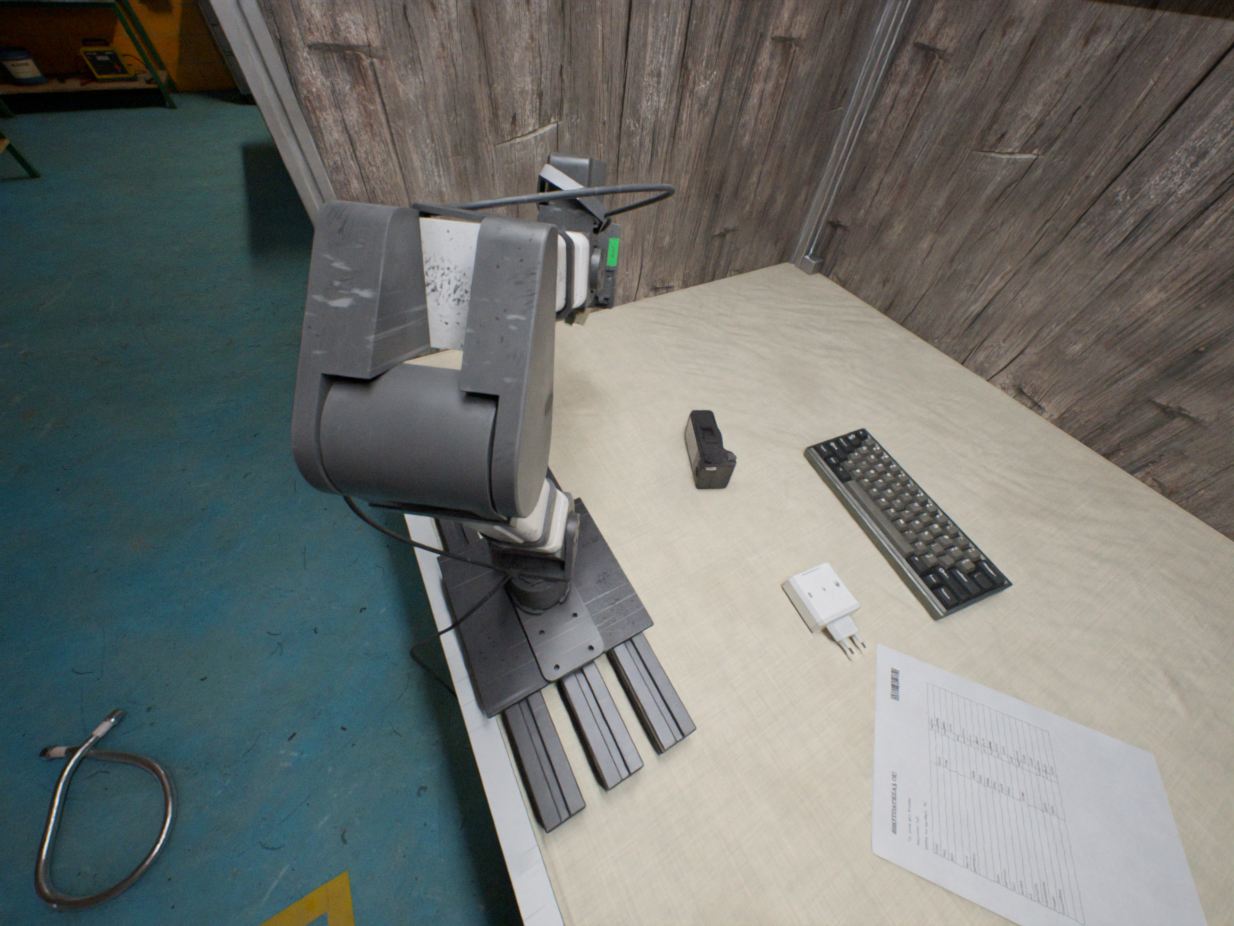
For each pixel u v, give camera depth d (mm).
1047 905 409
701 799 444
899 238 958
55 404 1702
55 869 911
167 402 1742
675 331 954
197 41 4145
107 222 2611
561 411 780
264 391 1811
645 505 664
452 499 181
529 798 437
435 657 1211
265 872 927
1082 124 674
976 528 673
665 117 762
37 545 1344
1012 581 620
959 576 584
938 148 842
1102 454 786
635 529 637
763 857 419
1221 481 675
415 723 1111
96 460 1551
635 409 794
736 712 495
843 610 543
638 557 609
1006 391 882
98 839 944
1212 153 584
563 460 710
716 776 457
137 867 907
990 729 499
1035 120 716
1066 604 602
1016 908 406
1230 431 651
